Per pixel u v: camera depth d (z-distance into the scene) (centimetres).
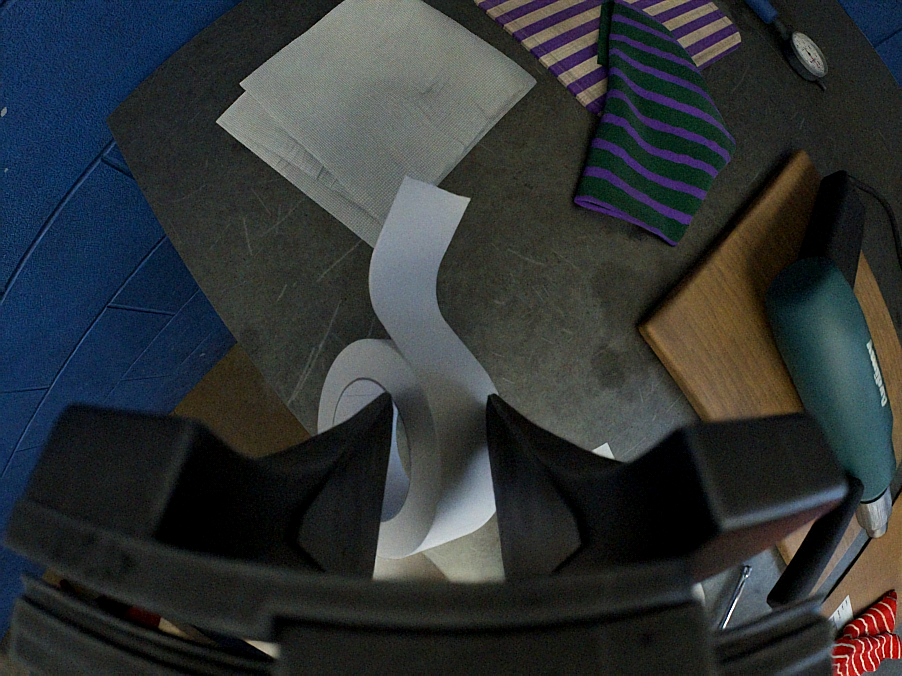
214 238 25.9
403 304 17.2
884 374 27.3
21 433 46.1
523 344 27.0
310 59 25.8
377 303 16.2
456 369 15.4
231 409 108.6
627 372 27.4
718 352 25.9
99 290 45.0
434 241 17.7
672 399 27.5
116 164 32.5
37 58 15.8
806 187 27.0
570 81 27.3
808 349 20.6
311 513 5.8
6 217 23.3
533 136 27.4
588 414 27.1
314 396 26.1
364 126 26.1
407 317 16.8
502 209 27.1
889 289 29.7
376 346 15.7
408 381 14.2
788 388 26.3
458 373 15.3
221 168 26.0
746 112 28.8
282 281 26.2
